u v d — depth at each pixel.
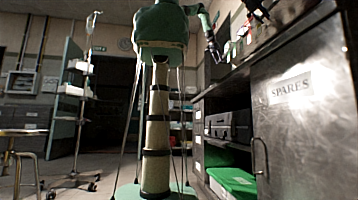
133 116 5.756
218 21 2.612
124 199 0.830
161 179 0.863
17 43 3.352
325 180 0.364
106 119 5.595
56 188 1.413
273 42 0.536
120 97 5.805
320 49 0.391
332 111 0.357
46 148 2.716
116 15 3.469
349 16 0.353
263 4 1.474
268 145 0.552
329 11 0.364
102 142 5.189
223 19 2.409
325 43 0.380
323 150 0.372
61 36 3.521
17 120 2.671
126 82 5.943
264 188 0.560
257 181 0.600
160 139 0.906
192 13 1.442
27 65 3.300
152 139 0.904
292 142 0.456
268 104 0.562
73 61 1.618
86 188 1.428
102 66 5.909
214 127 1.085
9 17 3.420
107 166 2.210
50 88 3.235
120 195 0.877
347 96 0.331
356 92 0.320
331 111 0.359
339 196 0.336
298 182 0.431
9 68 3.237
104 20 3.643
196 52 3.970
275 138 0.521
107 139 5.484
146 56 1.018
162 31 0.913
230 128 0.857
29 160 2.467
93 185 1.370
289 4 0.970
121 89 5.862
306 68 0.425
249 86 1.021
